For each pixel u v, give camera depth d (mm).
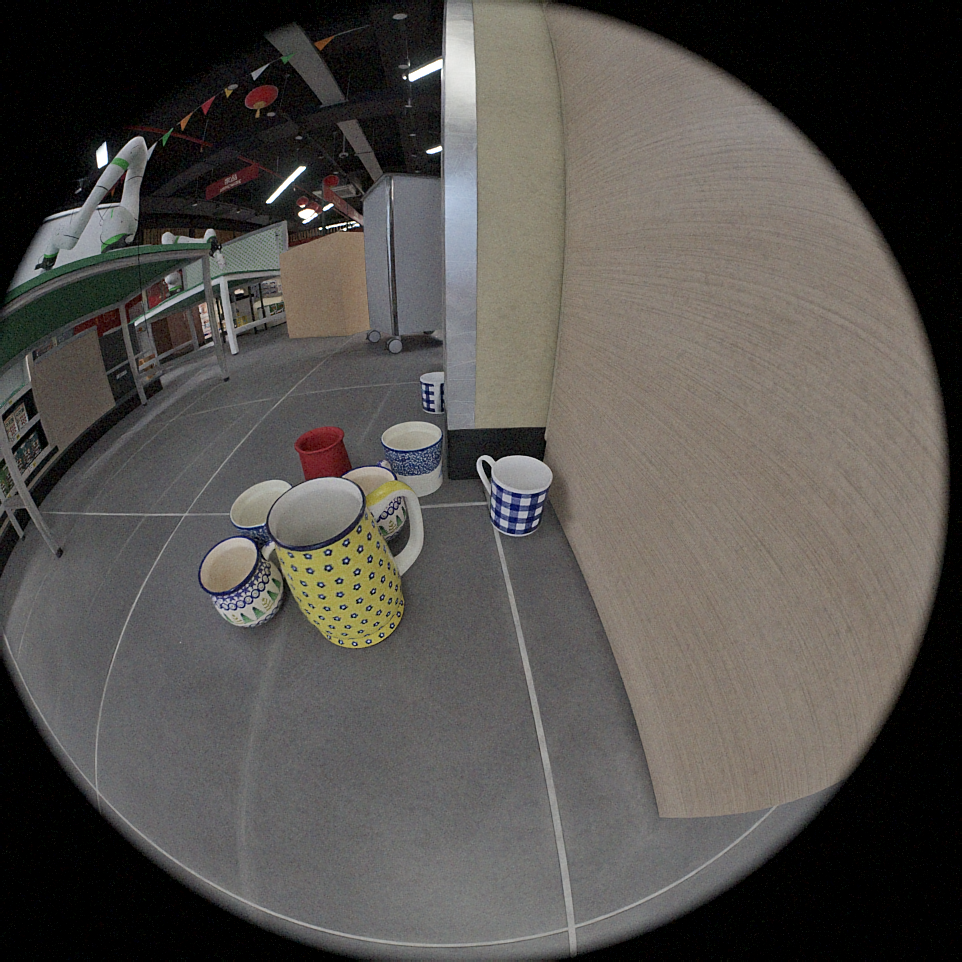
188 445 692
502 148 225
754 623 110
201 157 961
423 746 211
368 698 249
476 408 466
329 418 766
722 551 148
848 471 54
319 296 1785
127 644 213
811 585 73
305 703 234
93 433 832
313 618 251
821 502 72
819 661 51
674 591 195
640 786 149
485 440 498
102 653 175
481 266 337
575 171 222
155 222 1848
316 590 225
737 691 105
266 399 939
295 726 210
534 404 469
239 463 599
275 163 2439
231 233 3941
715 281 119
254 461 604
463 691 260
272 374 1216
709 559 160
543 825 137
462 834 135
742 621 120
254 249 2258
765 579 108
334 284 1677
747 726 83
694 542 177
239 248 2194
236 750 167
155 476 562
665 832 90
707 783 87
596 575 335
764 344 98
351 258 1619
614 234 208
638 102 68
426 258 1120
